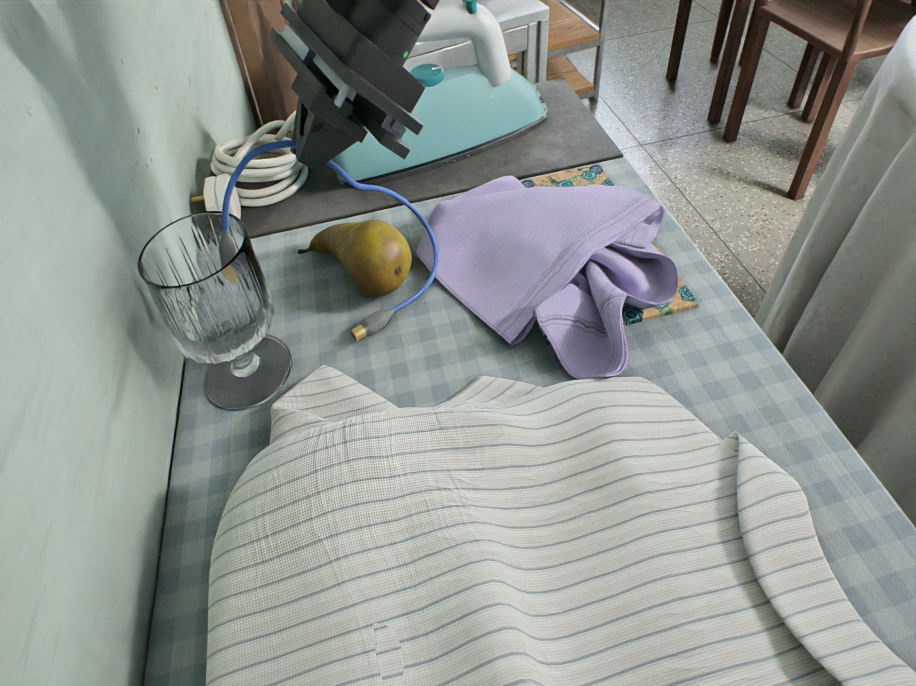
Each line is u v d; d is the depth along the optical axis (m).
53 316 0.312
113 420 0.357
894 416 0.846
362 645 0.281
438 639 0.284
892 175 0.805
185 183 0.595
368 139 0.617
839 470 0.378
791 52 2.565
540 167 0.643
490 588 0.295
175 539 0.385
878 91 0.903
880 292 0.826
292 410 0.404
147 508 0.380
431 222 0.549
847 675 0.284
